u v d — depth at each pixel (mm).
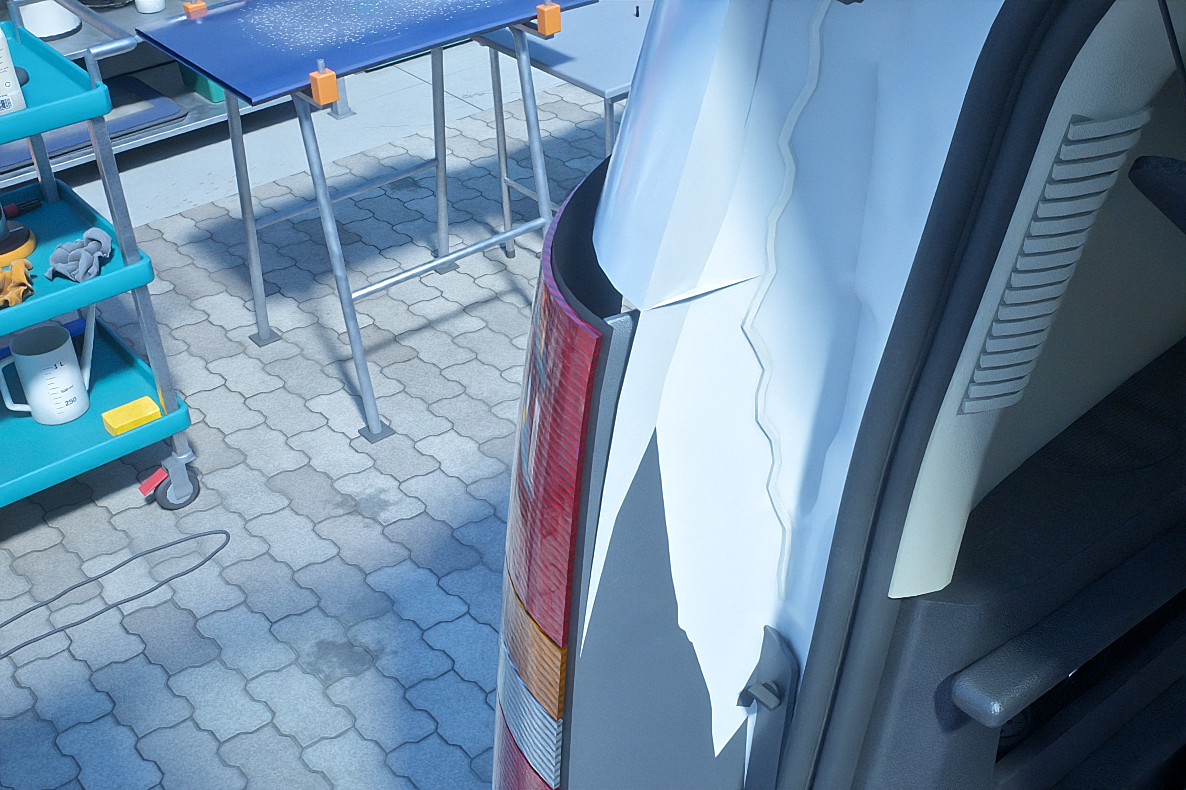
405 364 3208
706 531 810
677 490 787
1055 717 964
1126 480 899
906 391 712
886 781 858
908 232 702
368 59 2581
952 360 686
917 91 670
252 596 2566
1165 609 1098
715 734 898
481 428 2984
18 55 2552
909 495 741
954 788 880
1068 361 925
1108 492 888
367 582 2586
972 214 646
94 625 2518
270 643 2462
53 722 2325
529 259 3606
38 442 2660
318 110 4499
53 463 2543
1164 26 576
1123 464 913
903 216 699
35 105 2344
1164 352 1042
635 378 733
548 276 773
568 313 740
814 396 788
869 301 743
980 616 798
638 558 797
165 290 3543
